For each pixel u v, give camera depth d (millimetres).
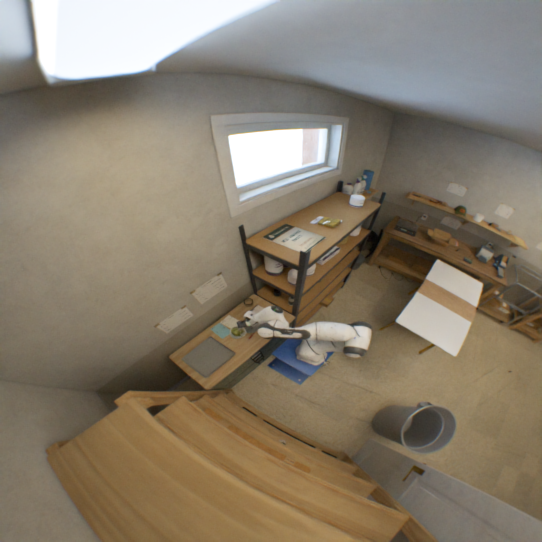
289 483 480
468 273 2609
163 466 324
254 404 1777
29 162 272
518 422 1012
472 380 1646
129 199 599
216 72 396
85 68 117
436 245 2265
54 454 265
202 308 1394
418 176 2124
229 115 593
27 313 474
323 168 1467
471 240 2239
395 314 2509
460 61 143
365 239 2018
